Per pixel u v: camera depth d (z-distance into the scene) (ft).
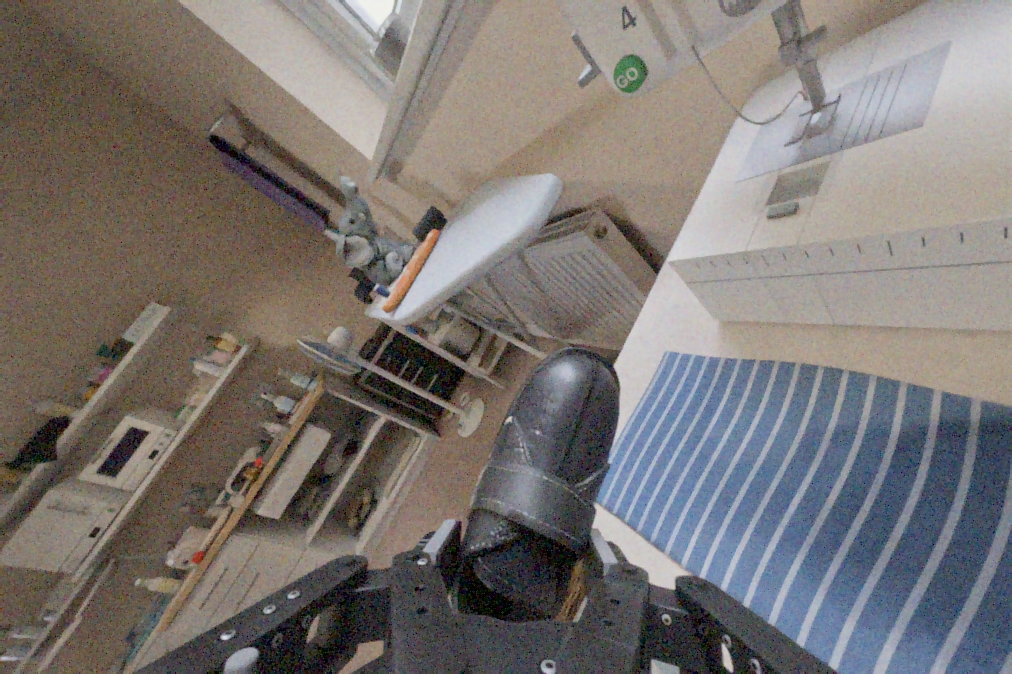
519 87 1.812
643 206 2.135
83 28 4.176
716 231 0.723
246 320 6.648
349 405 7.611
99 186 5.505
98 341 5.670
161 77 4.338
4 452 5.280
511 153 2.310
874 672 0.457
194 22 2.822
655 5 0.474
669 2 0.444
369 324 7.806
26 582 5.529
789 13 0.565
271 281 6.789
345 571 0.315
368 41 3.035
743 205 0.705
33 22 4.504
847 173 0.571
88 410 5.121
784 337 0.773
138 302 5.864
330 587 0.287
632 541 0.787
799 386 0.695
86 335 5.595
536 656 0.222
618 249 2.311
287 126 3.746
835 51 0.739
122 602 6.141
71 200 5.371
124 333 5.815
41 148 5.170
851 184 0.555
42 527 4.895
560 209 2.598
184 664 0.199
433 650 0.185
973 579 0.439
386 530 6.823
